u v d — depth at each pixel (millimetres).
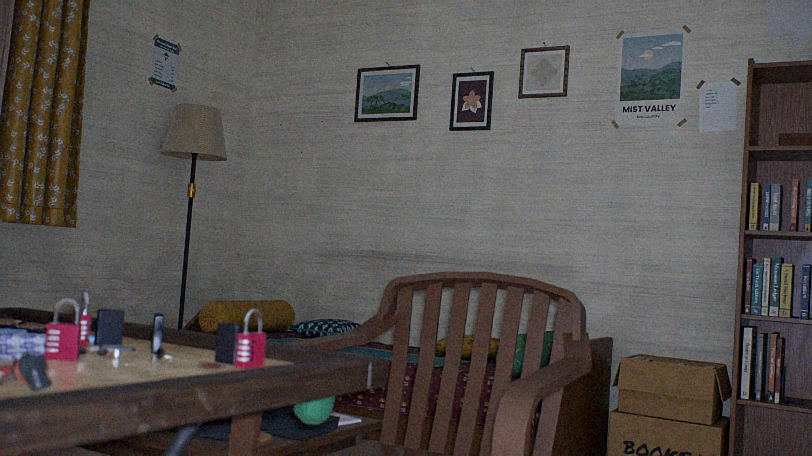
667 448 3069
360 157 4281
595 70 3679
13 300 3438
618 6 3648
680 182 3455
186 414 803
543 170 3766
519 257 3792
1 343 1085
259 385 899
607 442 3515
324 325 3820
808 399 3130
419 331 4026
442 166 4033
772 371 2988
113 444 1787
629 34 3613
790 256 3204
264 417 1903
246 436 1408
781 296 2991
